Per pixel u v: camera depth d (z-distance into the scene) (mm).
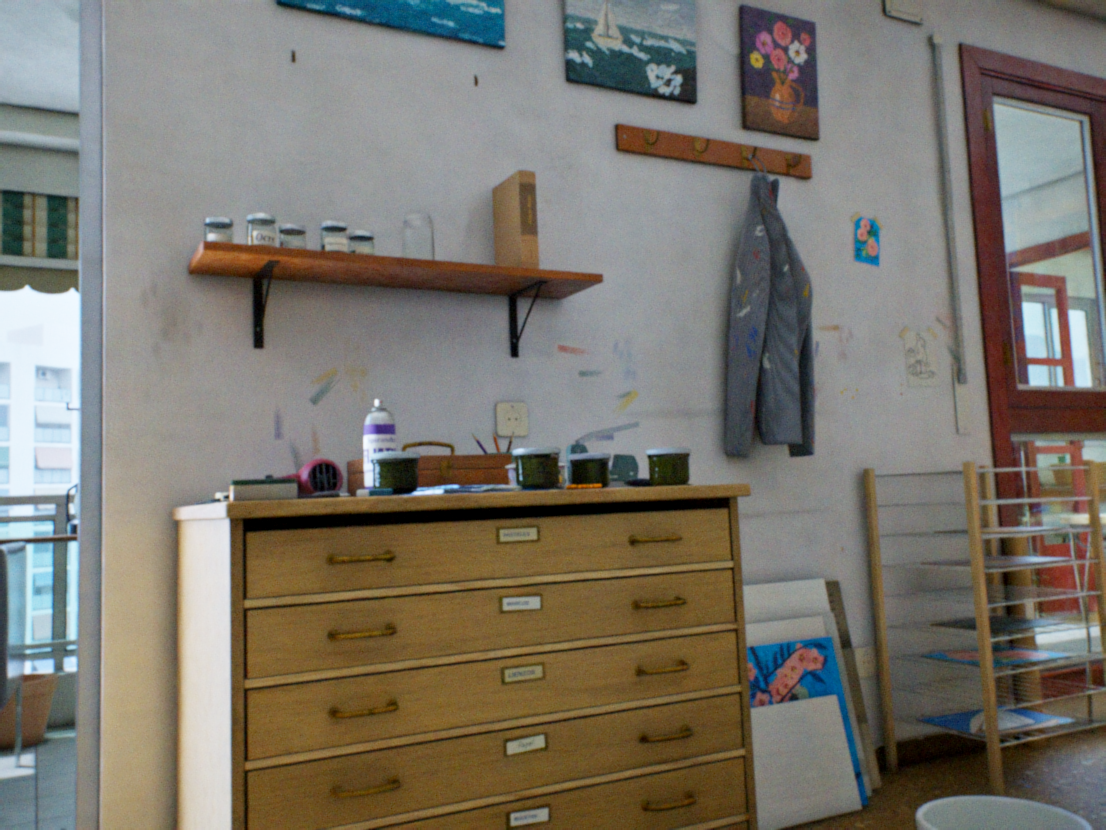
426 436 2230
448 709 1552
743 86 2763
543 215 2434
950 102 3181
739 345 2584
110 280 1958
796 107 2838
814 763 2392
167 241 2016
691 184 2659
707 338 2629
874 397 2889
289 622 1453
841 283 2877
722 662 1803
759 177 2624
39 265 4087
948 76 3189
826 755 2416
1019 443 5793
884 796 2516
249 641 1424
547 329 2405
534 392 2370
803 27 2870
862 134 2981
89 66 2035
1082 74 3499
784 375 2541
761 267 2565
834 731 2450
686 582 1785
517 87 2439
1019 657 2660
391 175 2258
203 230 2051
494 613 1605
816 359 2800
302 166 2164
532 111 2451
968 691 2937
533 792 1603
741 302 2596
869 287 2927
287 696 1441
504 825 1574
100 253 2006
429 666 1559
